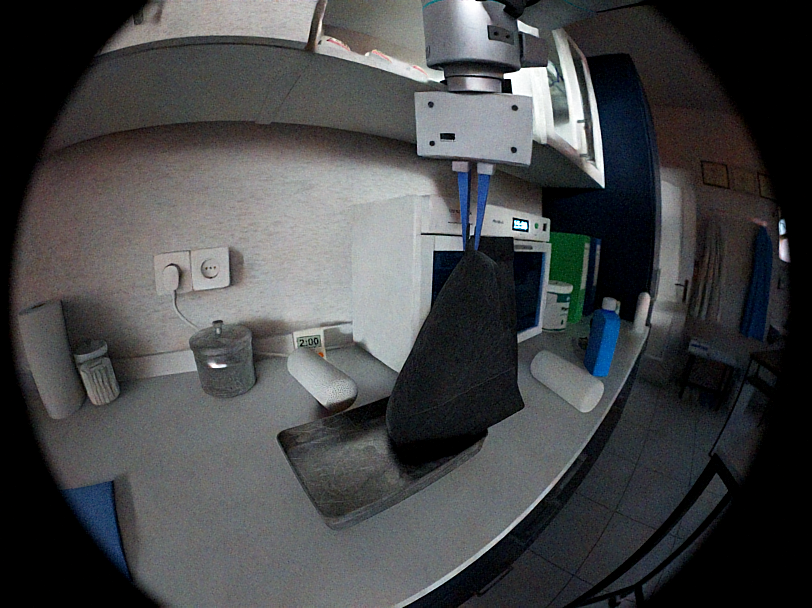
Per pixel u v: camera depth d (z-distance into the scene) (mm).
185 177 439
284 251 612
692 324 1651
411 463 322
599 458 1215
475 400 364
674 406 1469
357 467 311
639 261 851
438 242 468
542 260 722
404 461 325
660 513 654
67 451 150
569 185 1011
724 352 1267
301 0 208
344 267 710
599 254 970
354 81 365
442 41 180
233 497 232
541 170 861
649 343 1965
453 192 870
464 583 336
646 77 1142
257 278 588
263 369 555
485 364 359
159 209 421
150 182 392
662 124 1507
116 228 364
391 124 574
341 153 635
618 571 275
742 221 1019
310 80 347
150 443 267
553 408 428
